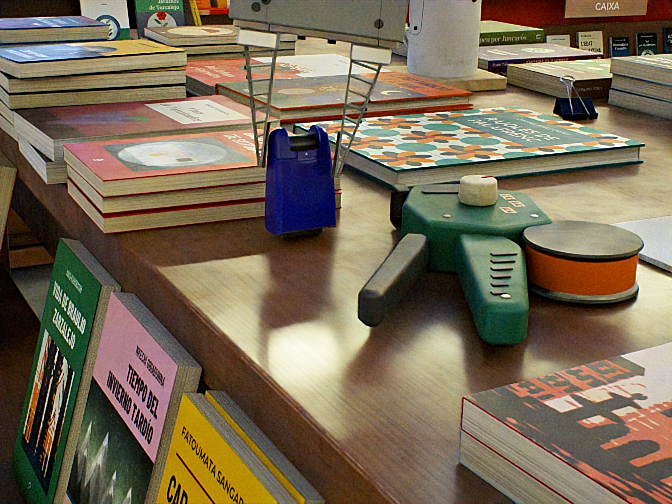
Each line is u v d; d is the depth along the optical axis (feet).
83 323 2.652
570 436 1.426
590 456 1.376
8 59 3.489
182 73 3.684
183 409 1.994
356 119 3.662
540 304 2.201
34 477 2.837
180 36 4.929
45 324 2.928
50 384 2.820
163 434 2.140
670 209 2.896
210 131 3.192
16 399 3.481
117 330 2.423
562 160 3.272
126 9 10.049
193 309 2.161
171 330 2.293
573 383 1.581
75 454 2.562
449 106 3.961
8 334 3.987
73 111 3.350
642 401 1.529
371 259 2.453
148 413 2.204
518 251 2.201
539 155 3.208
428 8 4.531
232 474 1.790
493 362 1.922
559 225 2.344
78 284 2.725
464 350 1.971
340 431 1.665
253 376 1.892
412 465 1.570
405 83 4.162
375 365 1.901
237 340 1.996
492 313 1.914
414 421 1.701
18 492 2.945
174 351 2.189
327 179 2.555
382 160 3.103
